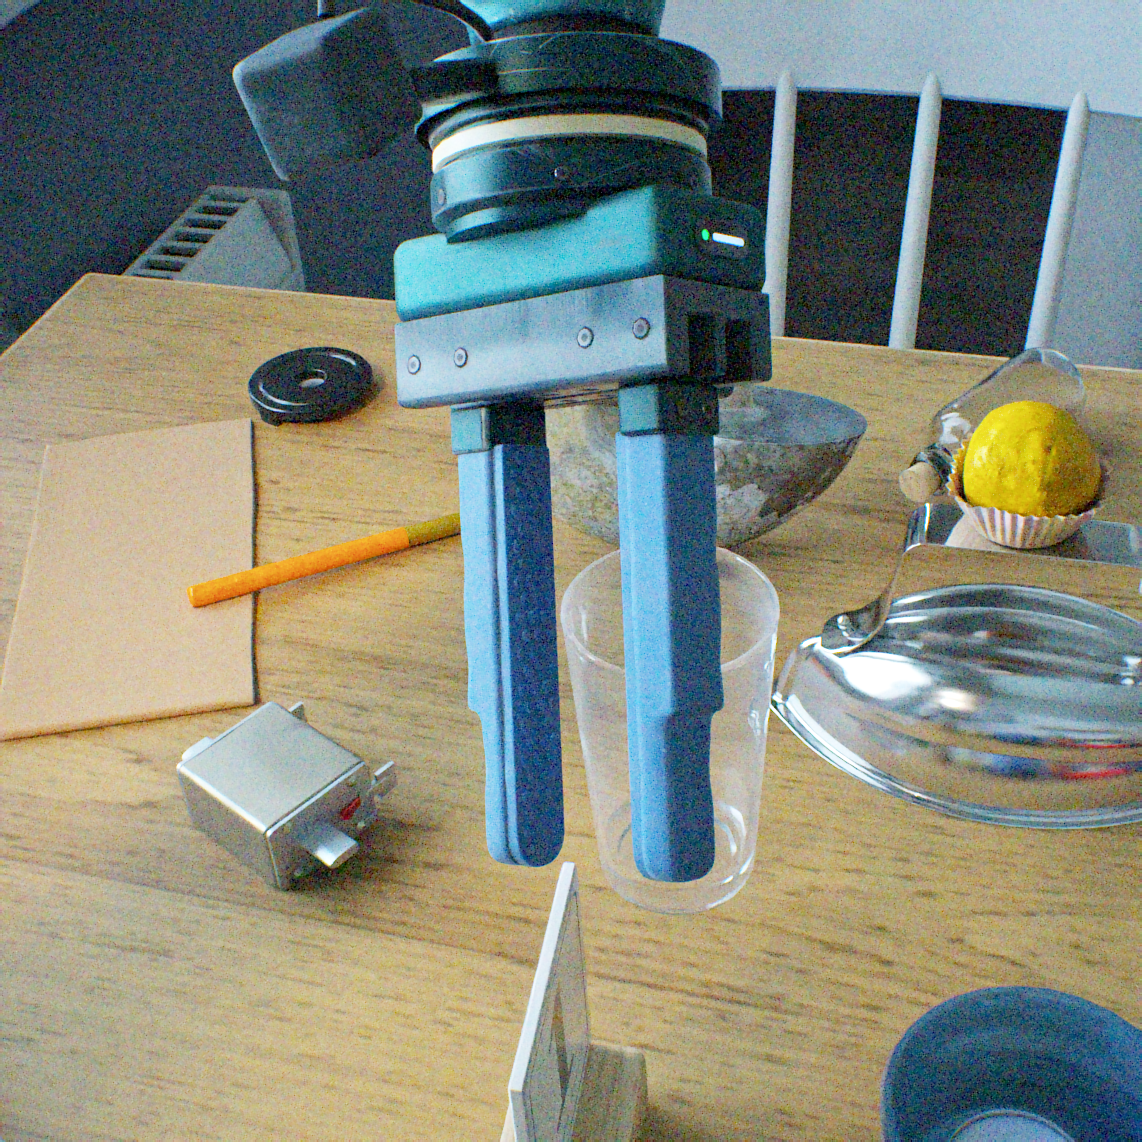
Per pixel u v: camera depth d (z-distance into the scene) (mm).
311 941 554
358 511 742
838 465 661
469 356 384
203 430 794
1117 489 720
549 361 368
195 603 684
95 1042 528
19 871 587
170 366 851
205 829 591
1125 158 1067
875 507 721
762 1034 515
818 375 806
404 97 324
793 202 2570
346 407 797
